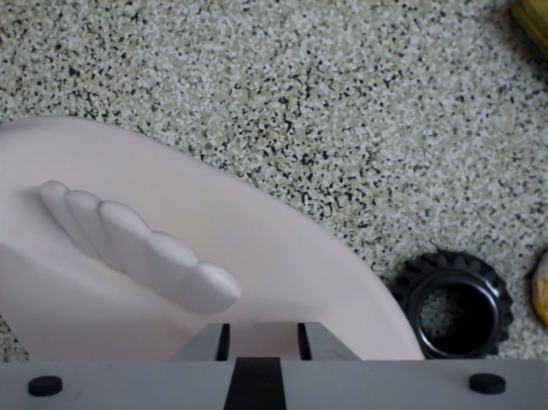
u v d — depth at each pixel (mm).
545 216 434
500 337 424
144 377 135
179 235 255
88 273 262
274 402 101
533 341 438
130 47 470
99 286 260
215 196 254
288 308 232
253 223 248
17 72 483
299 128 455
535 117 432
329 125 452
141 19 467
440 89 440
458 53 437
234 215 250
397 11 442
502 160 436
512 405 118
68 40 476
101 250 247
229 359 235
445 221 443
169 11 464
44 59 479
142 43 468
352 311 229
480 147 438
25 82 482
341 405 119
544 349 437
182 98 466
